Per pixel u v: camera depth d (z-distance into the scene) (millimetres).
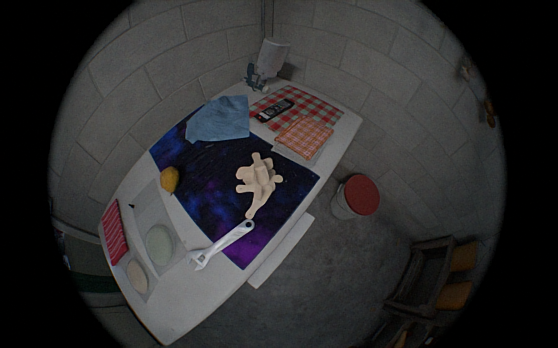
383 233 1117
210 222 327
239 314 791
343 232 1134
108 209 281
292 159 406
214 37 377
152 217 316
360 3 165
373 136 739
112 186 365
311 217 363
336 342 616
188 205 342
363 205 862
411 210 839
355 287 903
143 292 194
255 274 296
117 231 260
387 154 744
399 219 1017
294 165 405
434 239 728
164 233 288
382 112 584
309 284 940
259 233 323
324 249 1072
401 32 176
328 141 451
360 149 888
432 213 655
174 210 333
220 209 343
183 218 326
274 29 534
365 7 173
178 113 540
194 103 581
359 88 580
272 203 356
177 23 195
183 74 419
